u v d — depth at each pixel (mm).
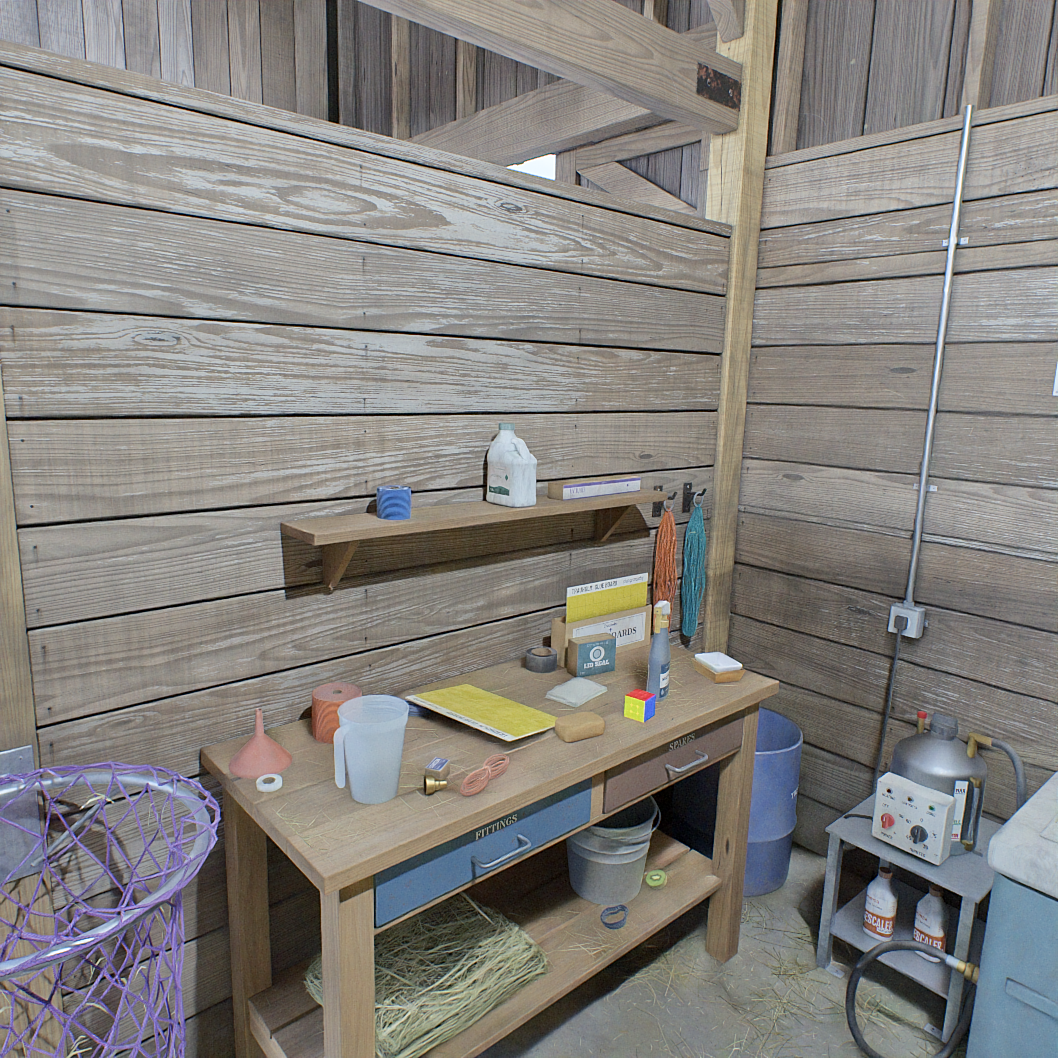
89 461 1469
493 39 1946
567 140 3399
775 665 2854
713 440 2763
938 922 2096
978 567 2302
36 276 1368
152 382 1521
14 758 1440
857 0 2504
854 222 2471
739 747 2145
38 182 1350
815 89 2637
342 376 1784
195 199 1520
